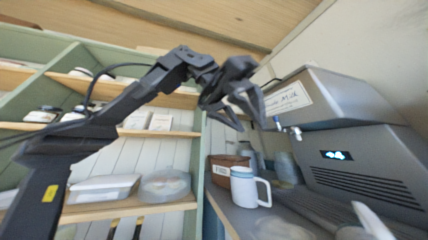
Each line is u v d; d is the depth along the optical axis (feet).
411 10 1.229
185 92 1.985
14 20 1.927
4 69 1.429
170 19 2.565
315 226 0.771
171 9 2.443
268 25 2.639
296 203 1.061
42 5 2.518
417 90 1.124
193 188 1.538
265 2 2.230
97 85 1.771
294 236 0.677
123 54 2.177
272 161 2.539
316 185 1.347
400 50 1.253
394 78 1.260
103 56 2.242
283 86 1.374
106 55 2.214
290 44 2.679
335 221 0.755
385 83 1.311
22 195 0.471
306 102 1.086
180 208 1.168
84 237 1.487
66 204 1.129
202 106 0.737
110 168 1.913
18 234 0.414
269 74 3.195
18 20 1.954
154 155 2.188
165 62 0.575
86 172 1.811
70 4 2.466
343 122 0.978
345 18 1.766
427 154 0.888
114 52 2.135
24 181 0.508
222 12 2.440
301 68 1.193
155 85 0.603
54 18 2.779
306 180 1.454
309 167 1.446
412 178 0.822
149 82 0.594
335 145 1.246
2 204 1.047
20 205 0.453
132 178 1.479
